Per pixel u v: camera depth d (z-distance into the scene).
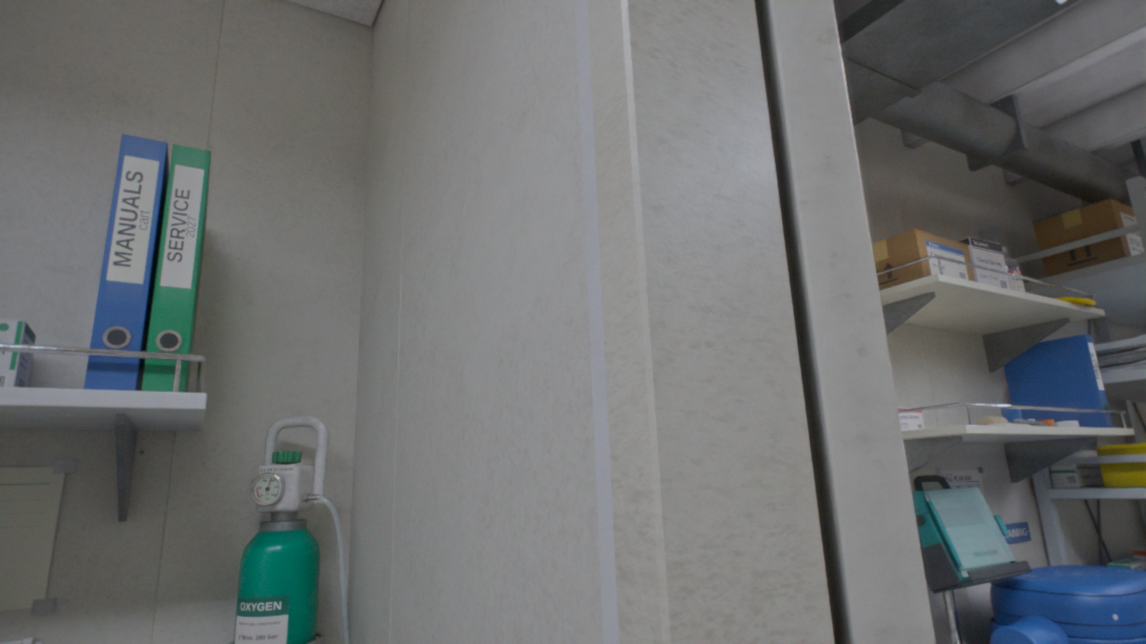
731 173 0.421
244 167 1.042
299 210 1.070
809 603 0.369
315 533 0.971
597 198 0.414
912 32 1.286
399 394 0.824
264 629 0.807
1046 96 2.104
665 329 0.363
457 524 0.606
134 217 0.729
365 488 0.936
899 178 2.031
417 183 0.842
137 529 0.864
